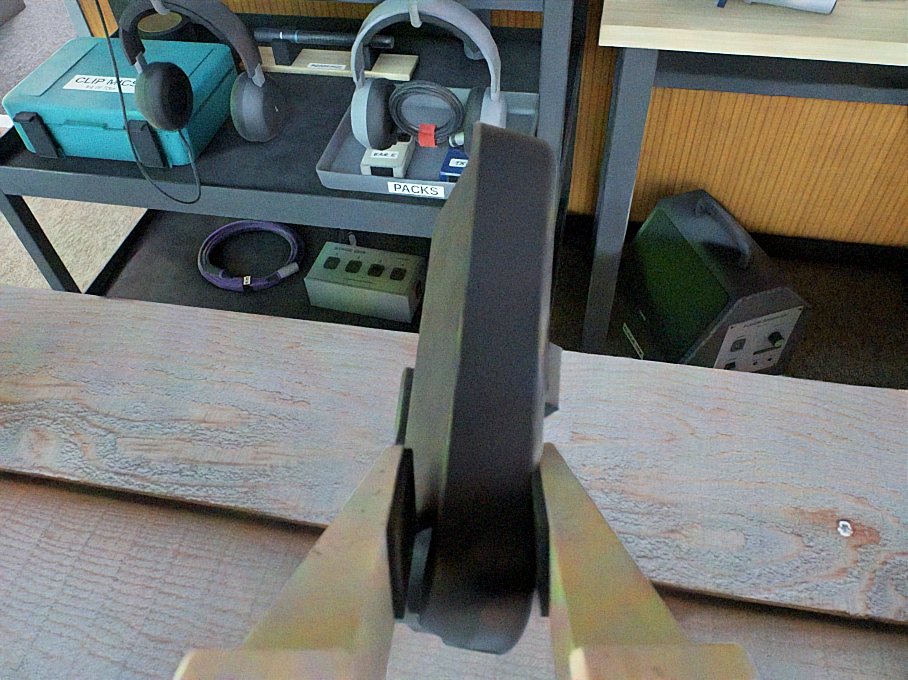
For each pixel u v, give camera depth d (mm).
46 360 530
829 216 1552
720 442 460
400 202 1004
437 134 814
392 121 843
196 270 1426
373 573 115
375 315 1317
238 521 436
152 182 962
